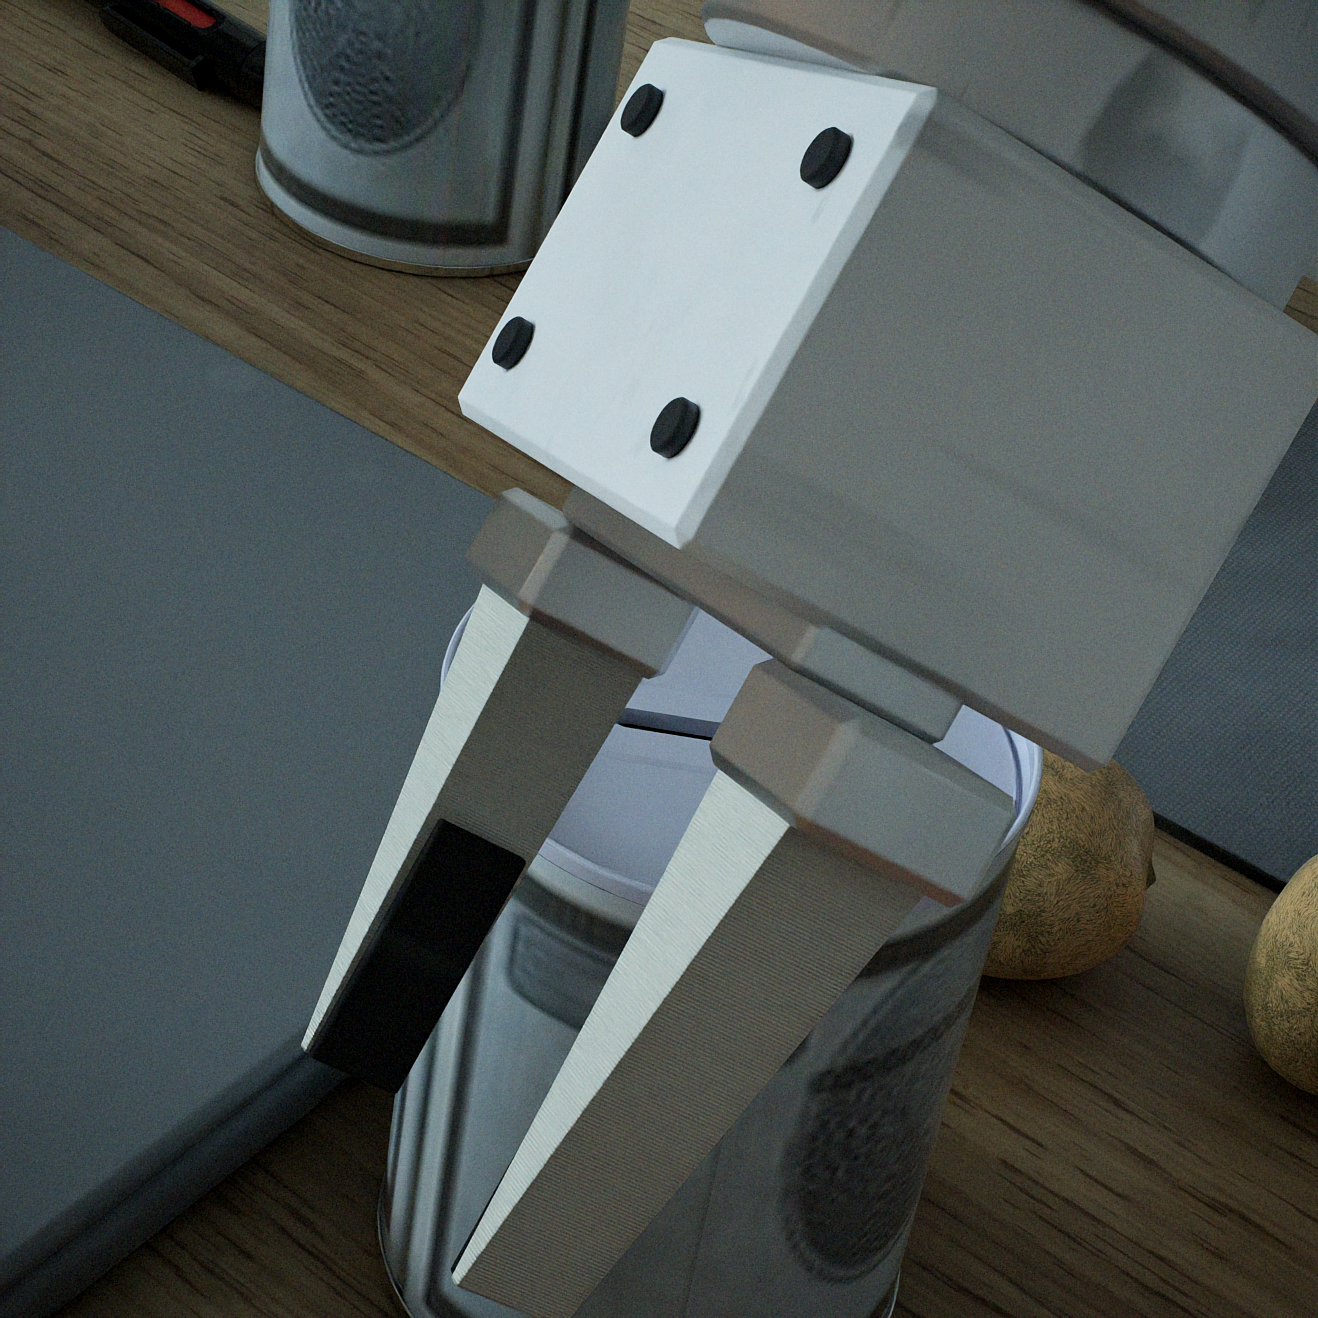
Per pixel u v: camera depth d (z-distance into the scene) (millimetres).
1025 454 302
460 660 376
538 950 408
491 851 367
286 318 684
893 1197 446
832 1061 413
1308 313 750
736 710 303
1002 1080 529
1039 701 309
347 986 366
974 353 297
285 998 488
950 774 289
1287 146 309
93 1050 473
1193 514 310
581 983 406
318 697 547
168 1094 468
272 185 716
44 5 781
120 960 489
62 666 543
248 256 702
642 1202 308
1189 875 579
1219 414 308
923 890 292
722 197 319
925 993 415
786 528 295
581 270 343
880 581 300
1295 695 621
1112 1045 540
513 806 368
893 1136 434
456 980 369
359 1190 489
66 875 502
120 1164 456
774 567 296
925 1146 449
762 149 315
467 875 366
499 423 344
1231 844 581
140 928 495
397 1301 470
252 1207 483
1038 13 299
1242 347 307
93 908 497
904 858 289
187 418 608
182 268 694
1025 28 299
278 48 697
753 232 308
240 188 725
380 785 531
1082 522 306
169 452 598
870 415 295
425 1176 451
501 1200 308
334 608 567
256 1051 478
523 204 702
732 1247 432
